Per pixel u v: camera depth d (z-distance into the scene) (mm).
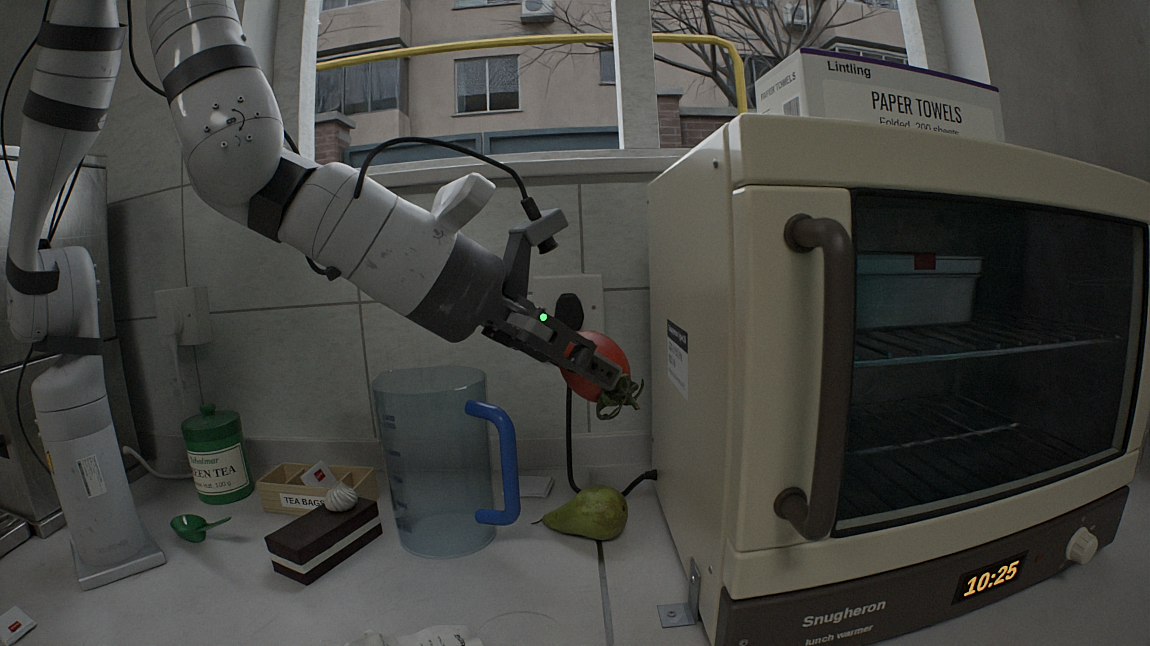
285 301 674
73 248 365
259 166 276
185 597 370
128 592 353
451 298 354
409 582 442
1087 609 252
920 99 352
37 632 240
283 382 692
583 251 671
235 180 270
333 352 686
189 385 691
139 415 698
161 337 642
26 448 398
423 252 339
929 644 294
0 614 229
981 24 621
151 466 666
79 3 226
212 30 257
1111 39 542
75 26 234
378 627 373
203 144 249
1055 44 620
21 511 391
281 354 685
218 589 394
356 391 695
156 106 620
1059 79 632
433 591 429
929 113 354
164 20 241
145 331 676
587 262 673
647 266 675
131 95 620
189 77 247
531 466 705
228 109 255
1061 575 310
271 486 554
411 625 379
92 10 239
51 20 222
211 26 257
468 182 341
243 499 590
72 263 354
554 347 361
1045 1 605
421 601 414
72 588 326
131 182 638
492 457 702
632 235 668
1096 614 240
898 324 374
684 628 370
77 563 351
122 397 607
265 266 665
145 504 539
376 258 329
